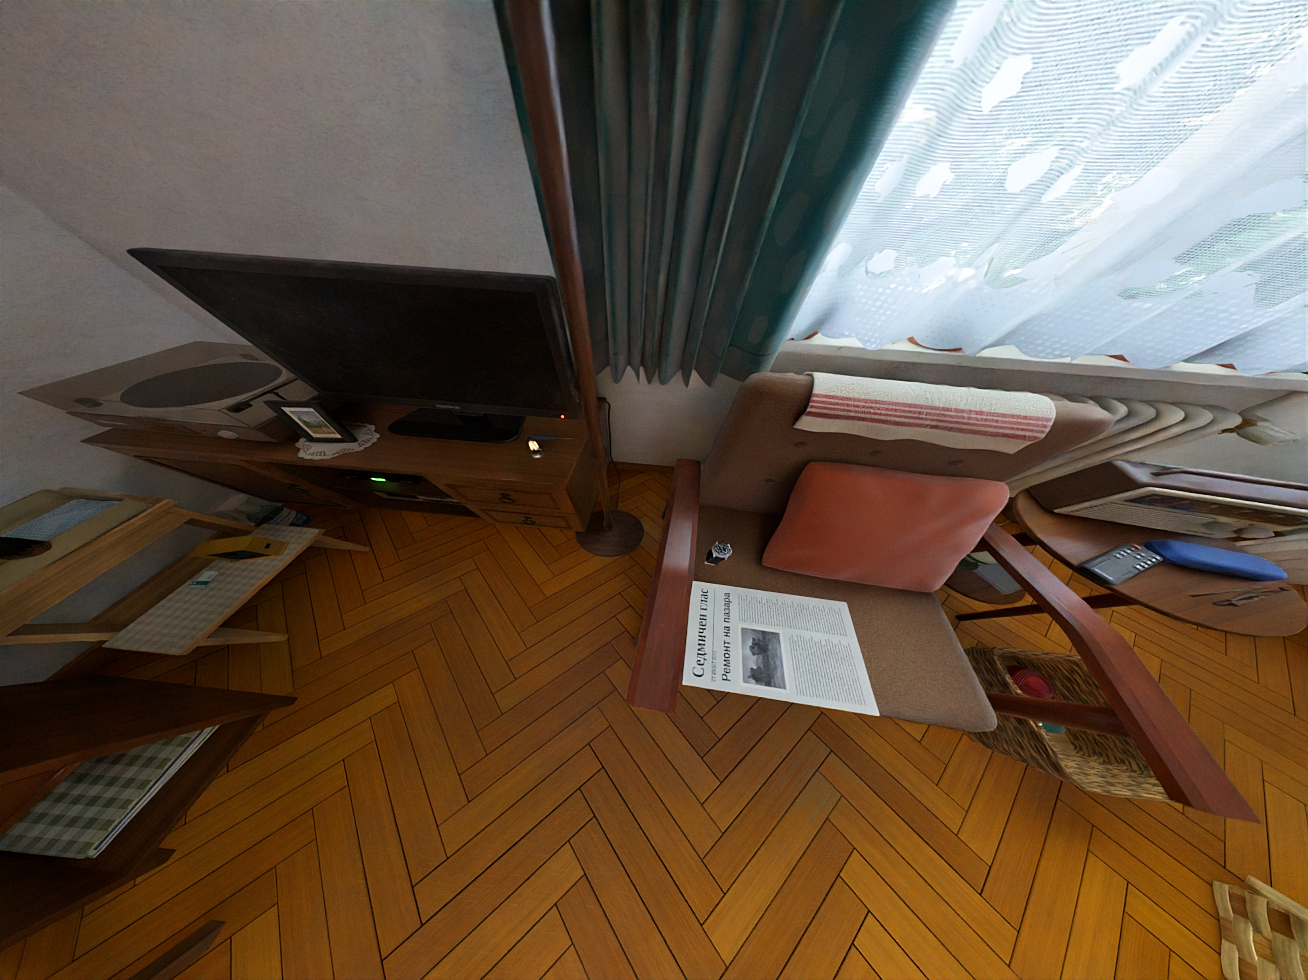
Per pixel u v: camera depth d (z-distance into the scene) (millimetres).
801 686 469
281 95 411
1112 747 647
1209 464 941
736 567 617
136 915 493
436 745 656
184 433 657
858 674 484
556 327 466
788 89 246
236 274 434
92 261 638
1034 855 581
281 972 464
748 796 621
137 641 610
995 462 490
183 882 517
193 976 458
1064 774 537
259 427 616
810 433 498
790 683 471
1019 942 511
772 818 601
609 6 210
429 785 613
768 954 492
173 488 803
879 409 424
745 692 459
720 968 482
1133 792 520
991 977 486
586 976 472
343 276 422
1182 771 318
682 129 291
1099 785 527
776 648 507
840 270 410
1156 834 608
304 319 496
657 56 241
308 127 437
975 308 461
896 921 520
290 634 801
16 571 505
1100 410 419
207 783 568
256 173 492
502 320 462
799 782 639
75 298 627
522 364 543
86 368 653
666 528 518
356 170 477
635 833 579
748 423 503
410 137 436
